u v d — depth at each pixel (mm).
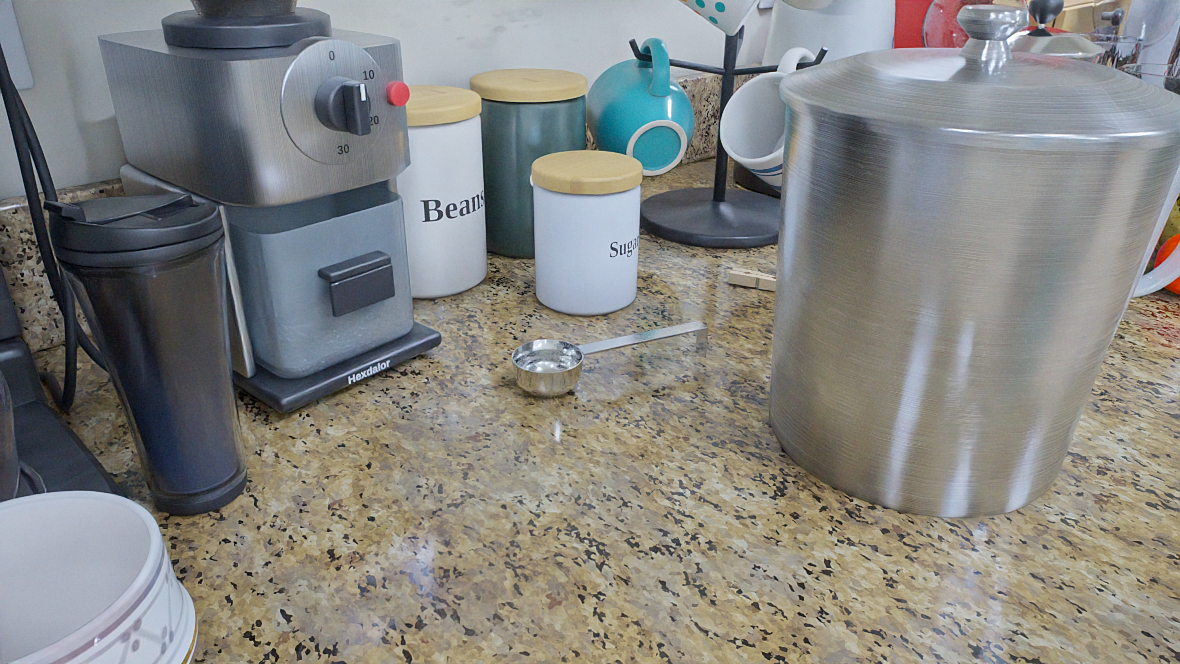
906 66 387
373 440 481
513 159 697
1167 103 355
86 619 276
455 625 356
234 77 418
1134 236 361
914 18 1006
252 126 430
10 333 424
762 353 582
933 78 364
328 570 386
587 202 590
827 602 370
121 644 218
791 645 348
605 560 393
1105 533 414
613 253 613
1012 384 382
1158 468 463
